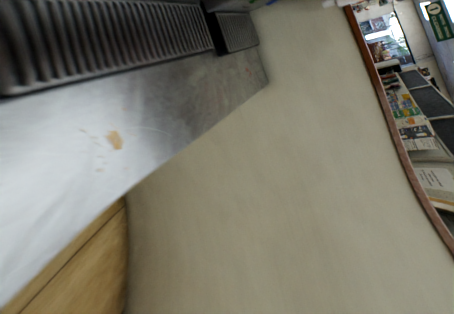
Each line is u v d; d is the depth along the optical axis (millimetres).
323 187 764
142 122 365
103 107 321
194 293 981
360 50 692
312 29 746
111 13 341
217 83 560
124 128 336
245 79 679
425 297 694
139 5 390
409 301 708
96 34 343
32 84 235
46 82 244
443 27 4490
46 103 269
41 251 254
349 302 763
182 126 429
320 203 771
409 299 707
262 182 846
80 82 276
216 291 943
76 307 1010
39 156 255
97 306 1049
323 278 786
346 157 731
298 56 768
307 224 792
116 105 338
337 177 745
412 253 689
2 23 260
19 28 242
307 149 777
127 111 350
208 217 949
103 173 293
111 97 336
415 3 8329
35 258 252
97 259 1040
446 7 5496
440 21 4503
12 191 243
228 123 883
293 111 786
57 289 974
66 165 268
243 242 892
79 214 270
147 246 1078
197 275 977
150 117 380
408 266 697
